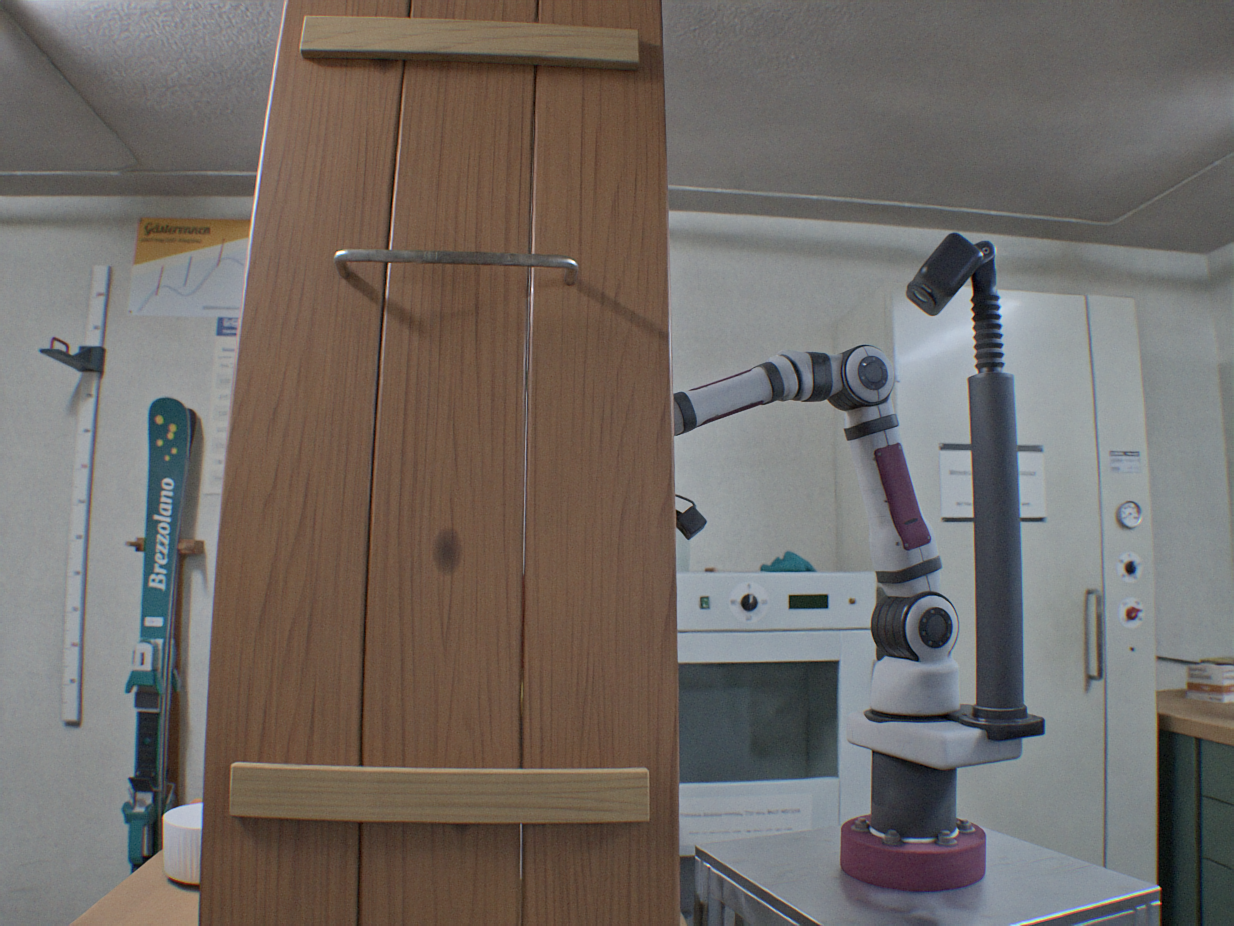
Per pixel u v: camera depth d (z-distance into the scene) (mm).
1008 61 1797
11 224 2485
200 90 1952
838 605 2094
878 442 1028
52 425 2420
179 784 2322
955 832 973
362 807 726
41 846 2256
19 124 2065
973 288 1011
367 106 901
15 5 1591
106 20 1659
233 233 2547
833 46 1783
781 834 1151
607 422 845
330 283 851
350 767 738
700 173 2425
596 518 822
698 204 2640
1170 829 2188
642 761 774
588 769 760
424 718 764
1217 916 1997
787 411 2640
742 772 2460
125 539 2399
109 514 2404
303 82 901
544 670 785
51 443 2413
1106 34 1670
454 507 812
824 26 1713
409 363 840
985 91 1926
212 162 2330
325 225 865
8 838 2249
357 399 826
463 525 808
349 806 725
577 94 928
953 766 894
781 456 2619
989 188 2447
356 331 842
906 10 1644
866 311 2406
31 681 2317
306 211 866
